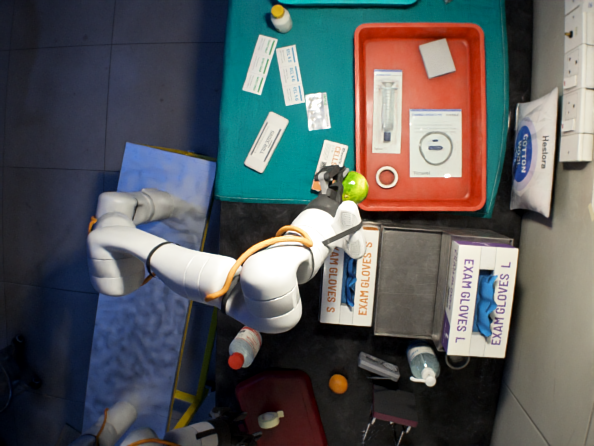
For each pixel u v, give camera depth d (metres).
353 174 0.838
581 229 0.824
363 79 1.142
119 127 2.100
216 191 1.223
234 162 1.204
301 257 0.598
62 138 2.136
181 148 2.077
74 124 2.123
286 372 1.229
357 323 1.127
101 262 0.706
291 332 1.232
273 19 1.081
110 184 2.130
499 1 1.095
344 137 1.169
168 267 0.642
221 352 1.258
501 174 1.137
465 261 0.933
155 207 1.273
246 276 0.558
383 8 1.128
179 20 2.024
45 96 2.127
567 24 0.836
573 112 0.816
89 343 2.220
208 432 0.976
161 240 0.695
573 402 0.784
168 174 1.403
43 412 2.295
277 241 0.606
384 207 1.111
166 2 2.023
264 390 1.225
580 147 0.792
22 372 2.286
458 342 0.949
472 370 1.190
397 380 1.152
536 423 0.933
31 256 2.212
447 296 1.002
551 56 0.987
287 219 1.205
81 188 2.148
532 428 0.949
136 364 1.475
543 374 0.932
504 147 1.129
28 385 2.197
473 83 1.101
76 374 2.247
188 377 2.178
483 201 1.084
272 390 1.224
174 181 1.403
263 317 0.570
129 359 1.476
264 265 0.557
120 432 1.371
